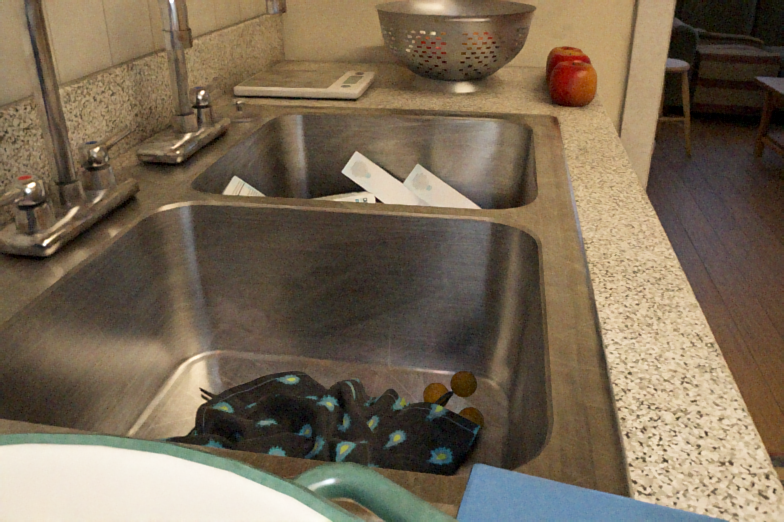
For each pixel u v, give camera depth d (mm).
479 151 978
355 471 212
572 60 1076
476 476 294
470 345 685
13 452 188
